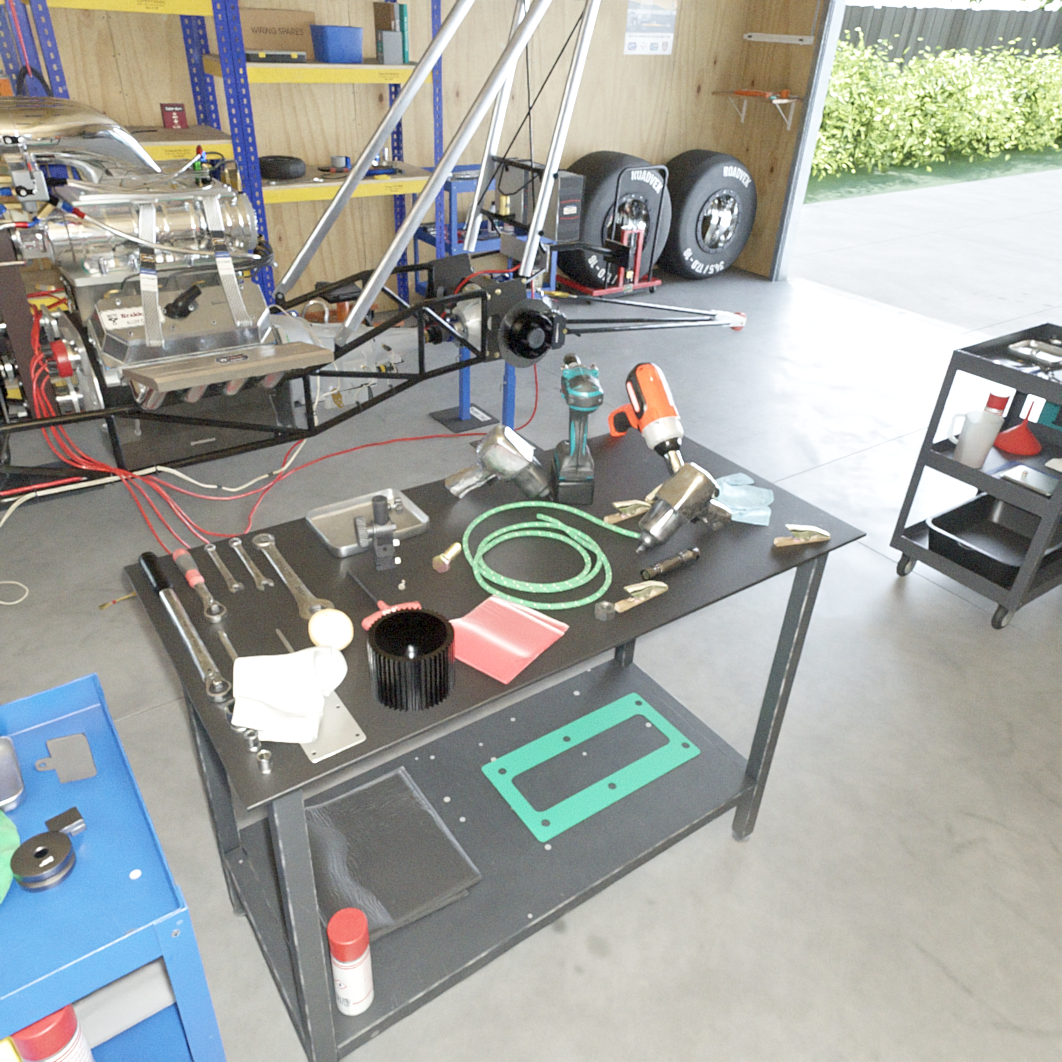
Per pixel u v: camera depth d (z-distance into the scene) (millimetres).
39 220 2469
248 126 4013
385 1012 1490
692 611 1385
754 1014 1737
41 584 2856
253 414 3119
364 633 1297
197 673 1207
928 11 12928
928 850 2096
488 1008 1721
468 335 3612
